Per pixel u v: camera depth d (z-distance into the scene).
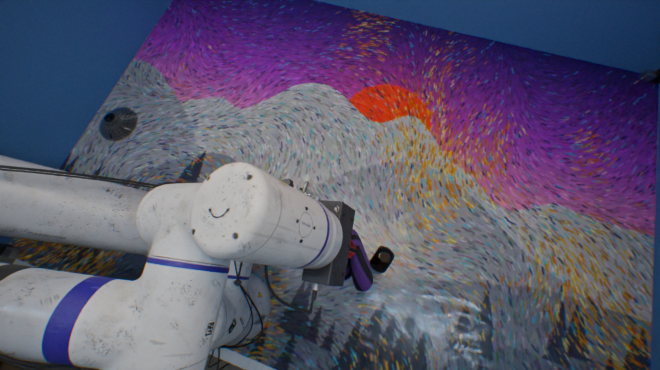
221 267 0.365
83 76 0.981
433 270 0.840
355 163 0.954
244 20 1.167
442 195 0.907
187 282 0.331
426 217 0.888
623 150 0.925
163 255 0.336
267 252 0.289
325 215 0.377
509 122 0.974
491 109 0.992
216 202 0.280
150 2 1.128
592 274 0.817
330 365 0.778
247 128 1.013
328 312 0.818
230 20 1.170
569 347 0.765
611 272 0.816
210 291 0.349
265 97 1.049
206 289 0.344
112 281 0.350
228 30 1.154
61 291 0.320
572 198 0.886
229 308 0.599
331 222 0.389
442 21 1.079
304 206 0.328
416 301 0.816
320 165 0.957
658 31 0.873
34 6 0.807
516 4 0.938
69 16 0.892
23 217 0.455
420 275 0.837
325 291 0.836
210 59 1.114
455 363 0.766
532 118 0.975
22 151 0.883
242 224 0.256
